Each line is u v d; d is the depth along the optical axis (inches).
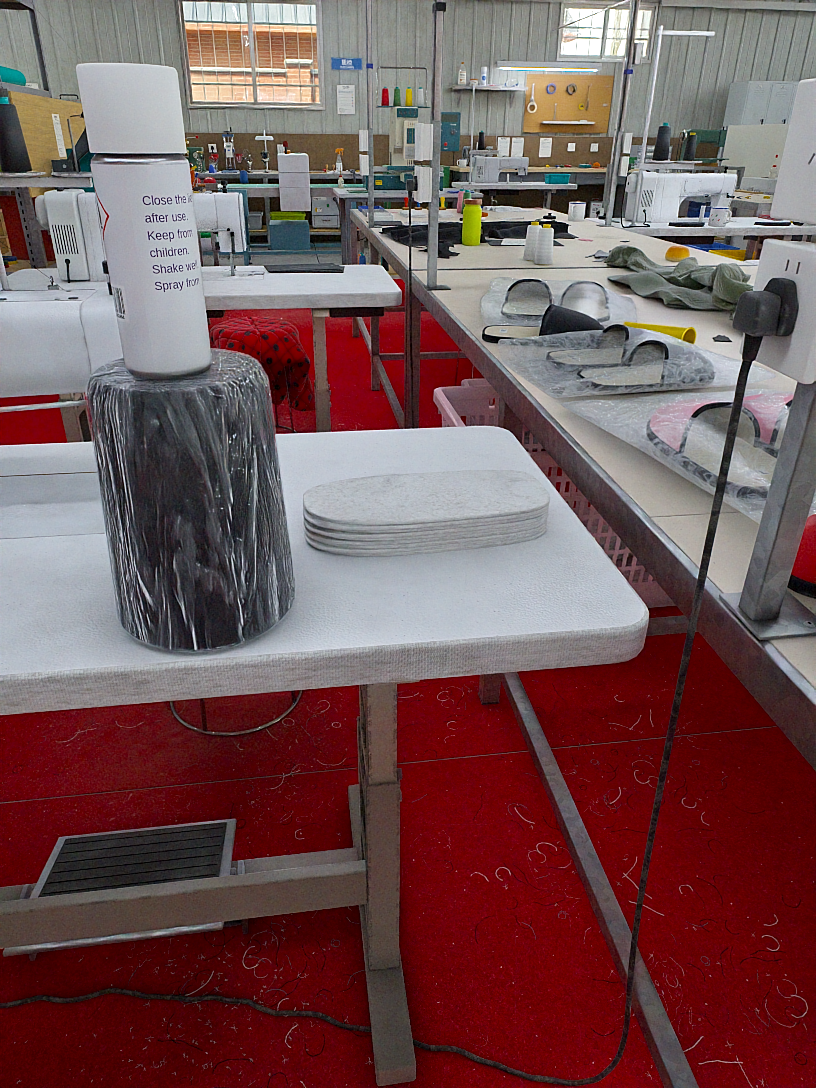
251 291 83.94
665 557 31.21
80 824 55.52
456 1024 43.18
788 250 20.71
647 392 49.79
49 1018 43.29
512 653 26.14
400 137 219.39
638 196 149.38
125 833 50.43
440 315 76.08
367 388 153.32
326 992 44.74
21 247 166.27
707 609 28.15
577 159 371.72
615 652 26.79
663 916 49.31
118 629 26.10
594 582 29.15
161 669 24.40
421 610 27.31
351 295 83.65
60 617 26.72
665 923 48.87
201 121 346.31
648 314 72.61
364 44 341.13
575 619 26.88
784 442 23.53
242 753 62.04
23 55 325.43
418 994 44.68
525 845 54.19
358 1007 43.98
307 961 46.41
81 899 38.29
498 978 45.57
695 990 45.02
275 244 284.81
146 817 56.14
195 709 66.77
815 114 19.34
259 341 113.42
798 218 20.22
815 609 26.87
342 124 354.46
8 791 58.24
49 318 29.42
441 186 227.38
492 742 63.42
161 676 24.51
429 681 70.49
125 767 60.56
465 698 68.39
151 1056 41.54
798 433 22.84
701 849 54.01
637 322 69.35
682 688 27.24
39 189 149.08
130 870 46.79
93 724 64.96
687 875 52.08
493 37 346.47
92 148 19.55
